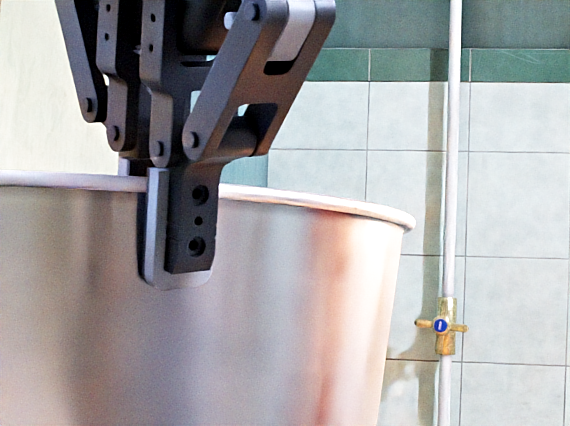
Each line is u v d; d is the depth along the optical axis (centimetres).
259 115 44.6
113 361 47.5
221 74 42.6
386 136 221.2
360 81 222.6
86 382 47.4
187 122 44.2
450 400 215.8
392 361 218.2
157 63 44.4
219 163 45.8
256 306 49.4
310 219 50.6
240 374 49.2
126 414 47.7
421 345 217.4
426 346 217.3
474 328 215.9
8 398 47.3
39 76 138.5
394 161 220.6
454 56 215.9
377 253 54.3
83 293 47.3
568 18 217.0
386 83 221.8
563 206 214.3
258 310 49.5
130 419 47.7
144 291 47.7
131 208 47.5
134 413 47.7
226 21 42.2
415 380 217.2
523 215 215.6
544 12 217.9
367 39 223.7
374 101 222.0
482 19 220.0
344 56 223.4
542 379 213.0
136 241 47.6
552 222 214.5
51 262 47.2
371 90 222.2
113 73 46.7
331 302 51.8
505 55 217.9
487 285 215.9
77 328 47.3
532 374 213.4
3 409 47.3
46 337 47.2
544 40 217.6
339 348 52.4
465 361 215.8
